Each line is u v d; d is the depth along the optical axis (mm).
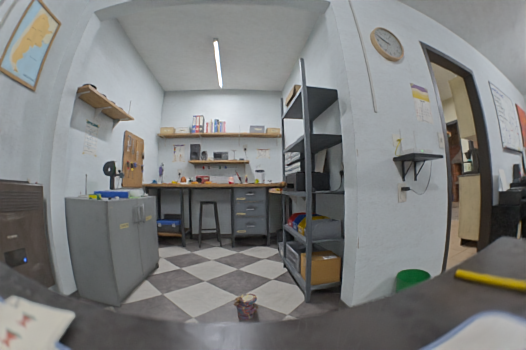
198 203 3437
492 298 68
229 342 90
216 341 90
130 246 1336
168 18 1731
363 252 1108
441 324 73
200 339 90
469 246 1723
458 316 72
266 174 3642
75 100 1153
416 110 1257
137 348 70
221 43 2324
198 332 96
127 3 1038
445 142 1284
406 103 1246
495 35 1170
